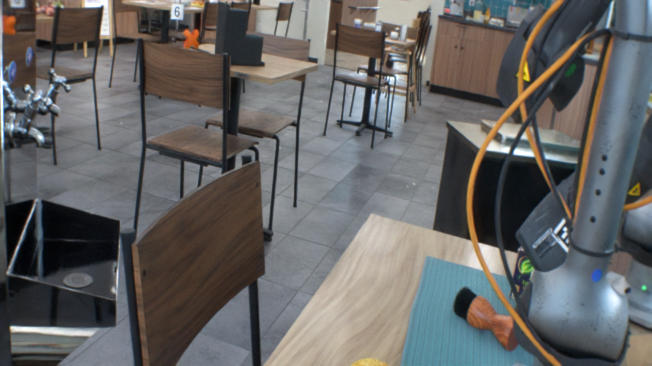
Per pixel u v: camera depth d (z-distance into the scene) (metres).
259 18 10.260
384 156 5.180
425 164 5.123
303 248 3.242
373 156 5.132
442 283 1.014
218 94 2.608
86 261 1.231
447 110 7.682
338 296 0.933
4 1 0.877
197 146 2.847
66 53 8.056
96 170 3.948
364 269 1.032
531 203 2.139
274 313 2.596
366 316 0.888
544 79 0.608
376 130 5.918
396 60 7.308
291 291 2.792
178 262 0.955
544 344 0.648
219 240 1.102
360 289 0.963
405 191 4.370
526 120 0.617
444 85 8.755
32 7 1.121
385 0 17.565
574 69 0.810
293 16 10.028
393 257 1.092
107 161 4.141
